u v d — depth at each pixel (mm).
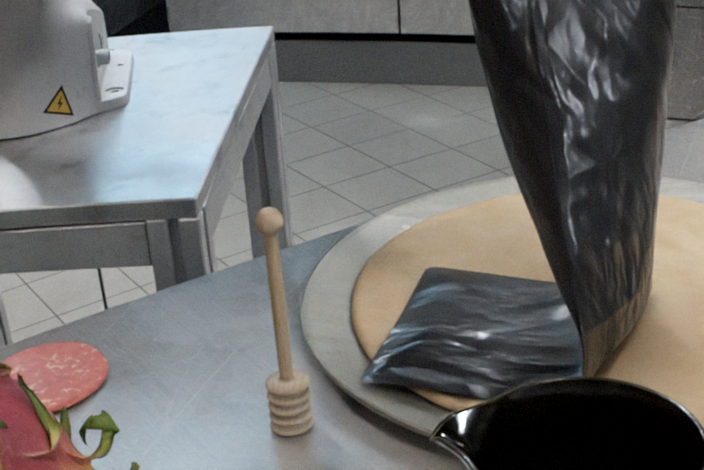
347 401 611
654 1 561
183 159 938
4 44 969
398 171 3203
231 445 584
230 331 672
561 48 547
